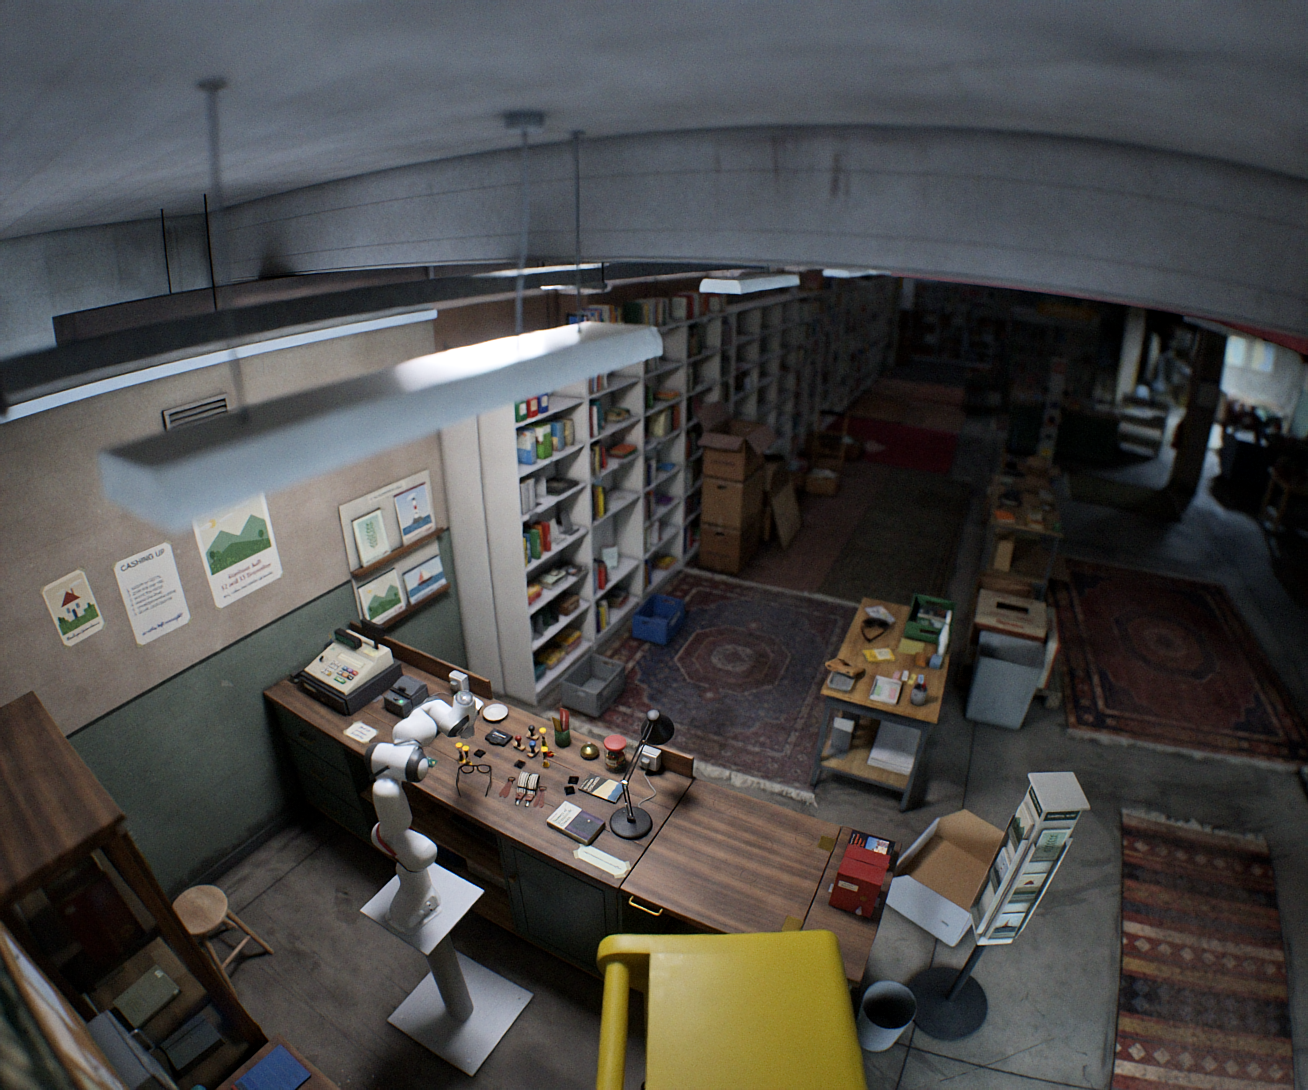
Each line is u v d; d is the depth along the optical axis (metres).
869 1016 2.451
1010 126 1.088
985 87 0.845
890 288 16.114
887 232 1.337
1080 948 2.572
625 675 5.001
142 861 1.283
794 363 8.940
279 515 3.232
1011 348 12.309
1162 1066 1.848
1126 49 0.549
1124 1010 2.182
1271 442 8.228
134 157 1.090
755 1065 1.309
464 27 0.679
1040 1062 2.070
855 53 0.770
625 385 4.984
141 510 0.767
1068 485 8.755
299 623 3.446
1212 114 0.679
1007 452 7.570
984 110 0.995
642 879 2.291
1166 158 0.992
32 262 1.910
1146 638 5.076
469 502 4.260
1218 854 2.867
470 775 2.791
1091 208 1.108
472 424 4.026
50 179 1.067
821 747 3.752
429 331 3.941
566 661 5.007
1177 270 1.056
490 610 4.508
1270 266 0.944
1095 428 9.486
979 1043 2.231
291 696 3.242
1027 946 2.655
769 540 7.147
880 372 16.336
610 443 5.477
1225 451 9.103
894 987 2.377
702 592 6.169
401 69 0.833
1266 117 0.603
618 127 1.433
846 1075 1.255
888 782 3.616
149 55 0.566
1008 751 4.008
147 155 1.102
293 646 3.427
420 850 2.014
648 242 1.620
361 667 3.243
